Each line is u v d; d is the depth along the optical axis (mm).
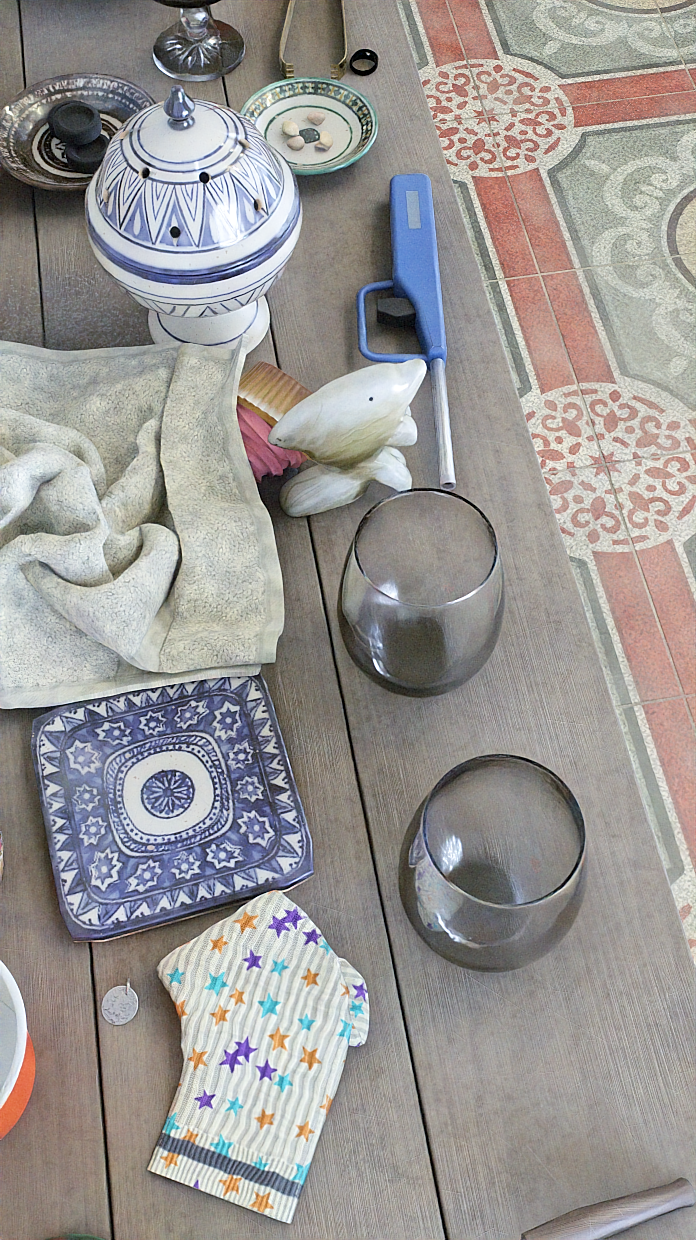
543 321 1968
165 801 663
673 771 1597
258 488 775
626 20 2327
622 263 2029
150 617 697
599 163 2141
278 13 1000
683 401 1889
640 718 1633
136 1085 604
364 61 971
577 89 2234
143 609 687
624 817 669
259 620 713
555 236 2058
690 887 1523
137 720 686
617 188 2112
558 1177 583
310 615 730
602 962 631
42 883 653
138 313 845
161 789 666
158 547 698
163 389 766
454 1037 614
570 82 2244
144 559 691
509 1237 571
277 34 987
